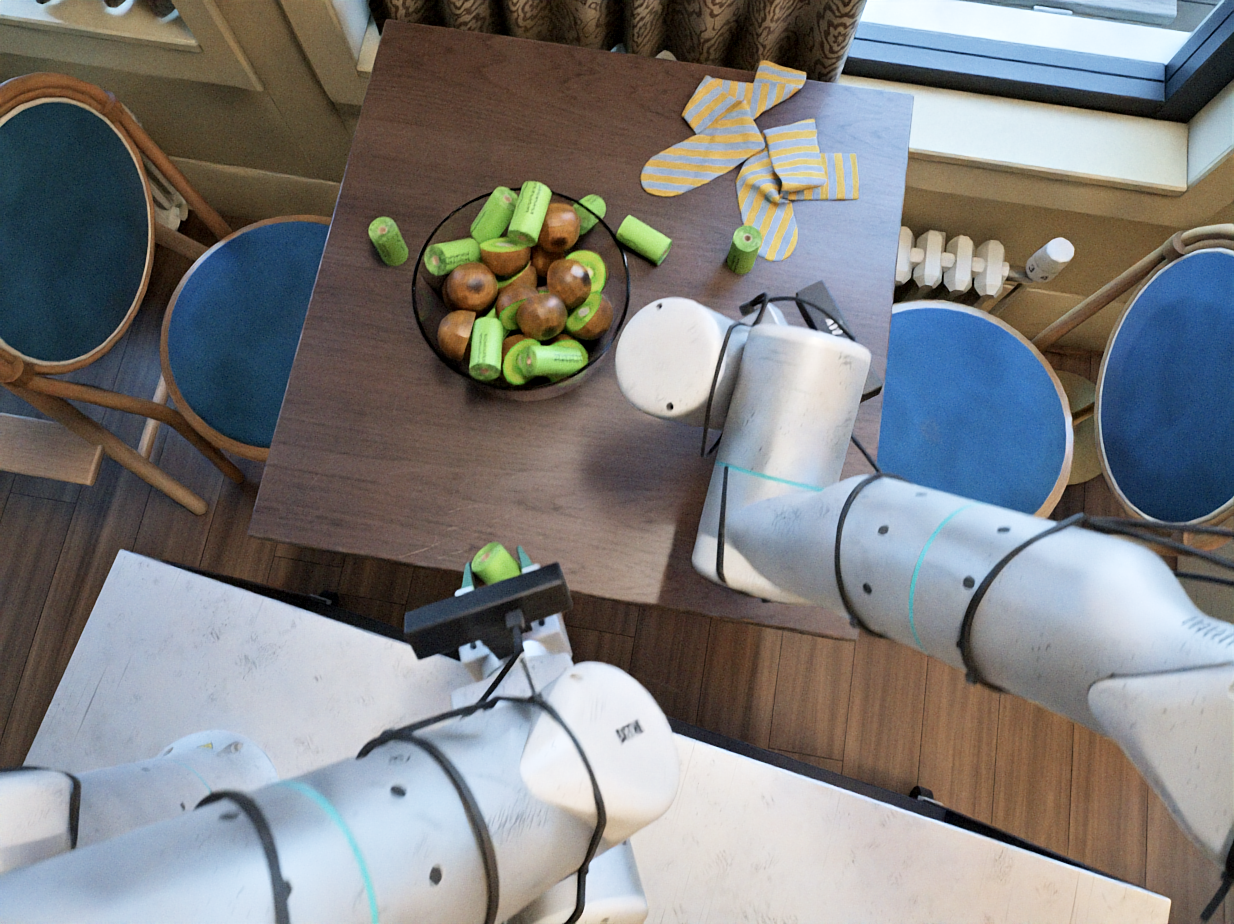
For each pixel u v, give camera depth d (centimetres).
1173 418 105.0
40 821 57.4
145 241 125.1
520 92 113.0
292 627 97.4
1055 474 127.9
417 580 172.1
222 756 90.5
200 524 175.0
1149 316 111.9
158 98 152.5
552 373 95.9
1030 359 131.8
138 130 121.0
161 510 175.8
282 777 93.8
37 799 57.5
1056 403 130.3
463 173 110.3
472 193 109.7
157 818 71.8
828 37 114.8
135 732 95.0
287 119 151.9
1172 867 158.9
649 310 71.5
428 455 101.8
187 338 133.1
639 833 92.2
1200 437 100.7
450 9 121.3
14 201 103.1
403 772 40.6
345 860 35.1
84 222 112.9
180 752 88.6
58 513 175.8
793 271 106.9
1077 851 159.7
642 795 48.2
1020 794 162.0
